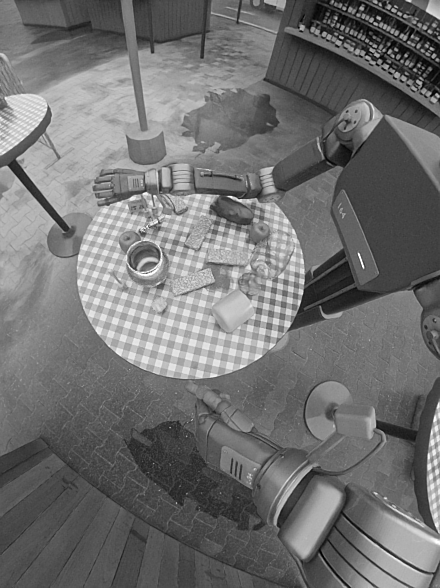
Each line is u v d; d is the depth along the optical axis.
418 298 0.256
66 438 1.129
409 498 1.194
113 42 3.562
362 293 0.569
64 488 0.876
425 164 0.219
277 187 0.577
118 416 1.248
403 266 0.271
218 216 0.661
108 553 0.668
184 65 3.239
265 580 0.900
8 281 1.441
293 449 0.149
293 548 0.087
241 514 1.098
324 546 0.083
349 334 1.693
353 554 0.070
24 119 0.752
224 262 0.588
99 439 1.169
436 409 0.516
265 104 2.946
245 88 3.095
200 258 0.598
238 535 1.036
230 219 0.633
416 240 0.247
